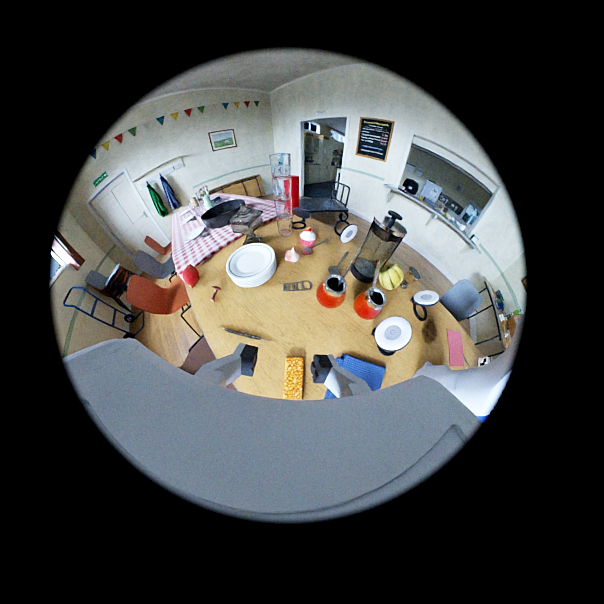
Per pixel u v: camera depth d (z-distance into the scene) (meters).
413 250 1.564
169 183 1.198
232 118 0.929
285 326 0.312
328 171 4.066
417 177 1.925
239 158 1.824
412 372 0.191
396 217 0.193
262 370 0.250
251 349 0.074
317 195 2.972
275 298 0.360
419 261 1.401
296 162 2.138
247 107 0.821
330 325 0.306
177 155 0.920
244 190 2.486
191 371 0.440
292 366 0.242
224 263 0.458
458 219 1.399
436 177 1.315
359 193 1.801
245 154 1.826
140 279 0.517
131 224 1.027
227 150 1.506
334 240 0.507
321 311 0.330
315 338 0.290
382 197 1.517
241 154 1.771
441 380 0.094
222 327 0.313
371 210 1.866
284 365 0.256
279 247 0.490
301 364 0.244
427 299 0.243
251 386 0.226
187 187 1.539
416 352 0.220
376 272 0.216
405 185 1.163
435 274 1.229
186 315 1.078
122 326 0.775
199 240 0.592
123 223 0.864
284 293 0.368
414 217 1.266
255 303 0.353
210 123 0.795
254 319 0.326
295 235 0.535
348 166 1.524
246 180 2.334
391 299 0.331
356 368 0.229
